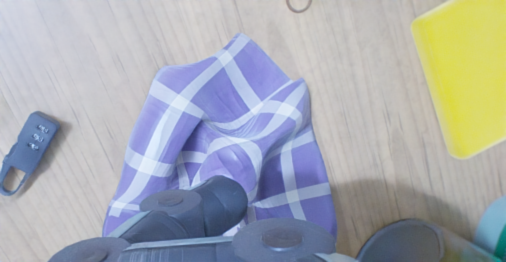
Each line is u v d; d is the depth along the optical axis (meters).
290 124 0.222
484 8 0.237
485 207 0.295
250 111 0.247
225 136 0.216
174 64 0.237
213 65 0.223
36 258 0.259
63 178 0.247
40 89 0.231
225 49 0.225
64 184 0.248
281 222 0.076
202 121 0.235
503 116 0.258
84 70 0.231
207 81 0.227
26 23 0.220
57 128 0.229
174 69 0.225
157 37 0.232
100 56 0.230
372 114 0.263
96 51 0.229
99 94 0.236
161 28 0.231
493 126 0.259
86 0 0.221
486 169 0.286
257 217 0.257
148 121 0.219
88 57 0.230
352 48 0.249
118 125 0.242
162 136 0.217
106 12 0.224
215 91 0.235
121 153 0.247
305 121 0.245
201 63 0.221
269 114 0.225
